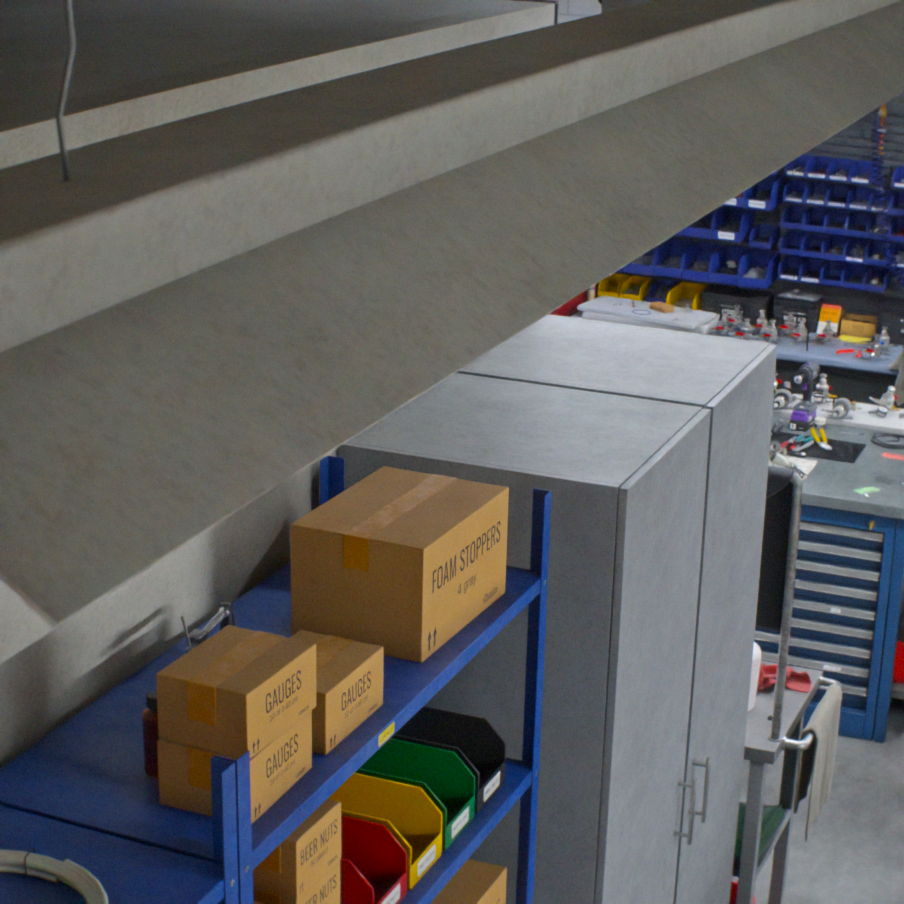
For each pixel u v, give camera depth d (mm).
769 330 9295
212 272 975
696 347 4707
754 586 4902
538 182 1320
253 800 2779
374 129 1135
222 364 914
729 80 1803
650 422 4123
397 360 1013
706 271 9708
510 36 1596
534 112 1376
